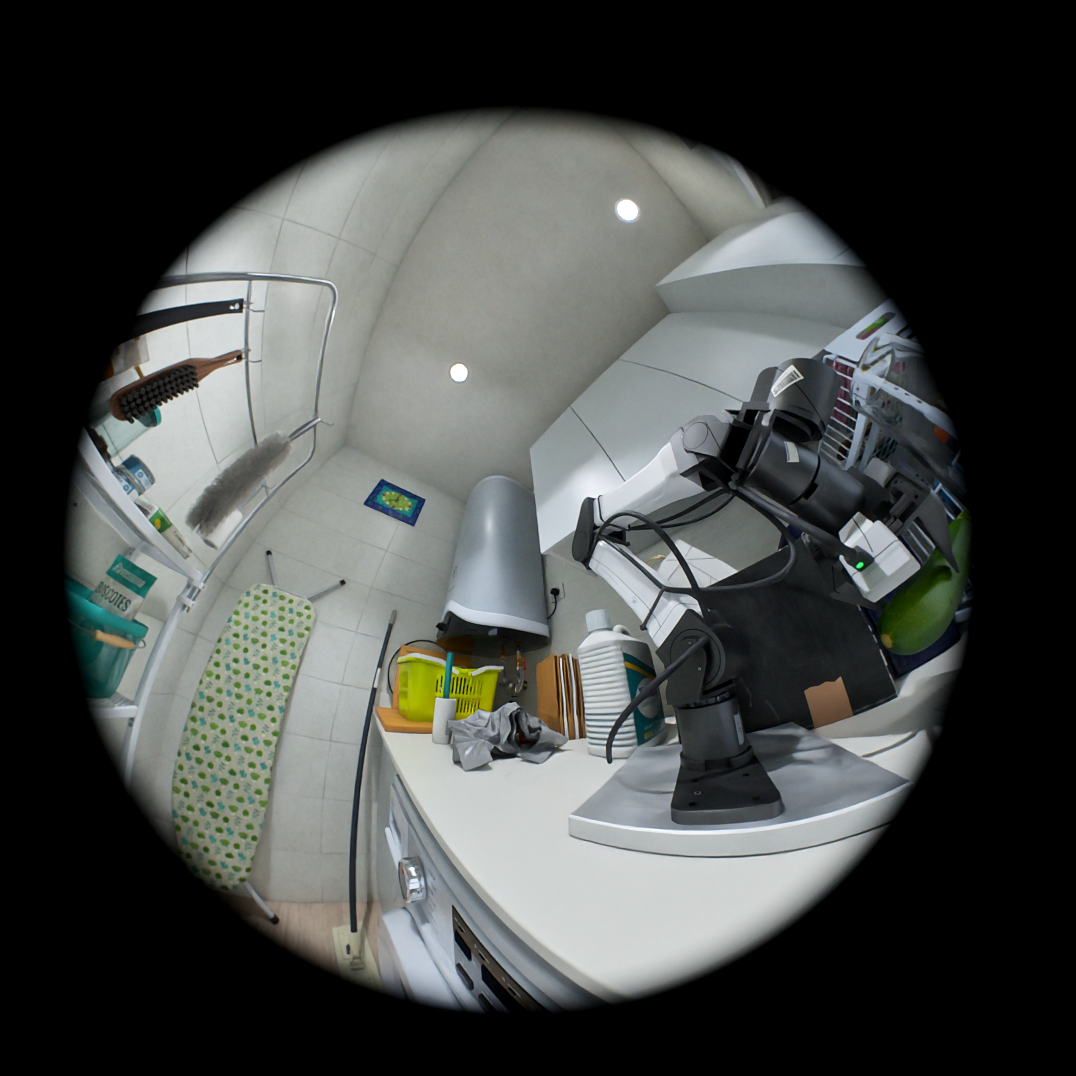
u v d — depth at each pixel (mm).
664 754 176
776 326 174
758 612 197
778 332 174
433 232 339
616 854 61
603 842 73
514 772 220
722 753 97
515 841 84
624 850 62
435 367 904
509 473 1537
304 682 574
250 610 482
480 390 1038
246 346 126
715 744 104
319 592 756
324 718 558
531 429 1253
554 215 299
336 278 276
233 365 197
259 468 281
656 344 543
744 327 249
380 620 922
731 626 153
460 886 71
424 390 1006
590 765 226
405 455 1357
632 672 307
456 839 82
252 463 266
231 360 112
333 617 777
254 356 241
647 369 551
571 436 823
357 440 1203
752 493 115
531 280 565
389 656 869
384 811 394
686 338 423
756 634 191
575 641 833
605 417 669
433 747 310
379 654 843
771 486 108
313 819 307
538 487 891
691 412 377
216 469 307
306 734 481
